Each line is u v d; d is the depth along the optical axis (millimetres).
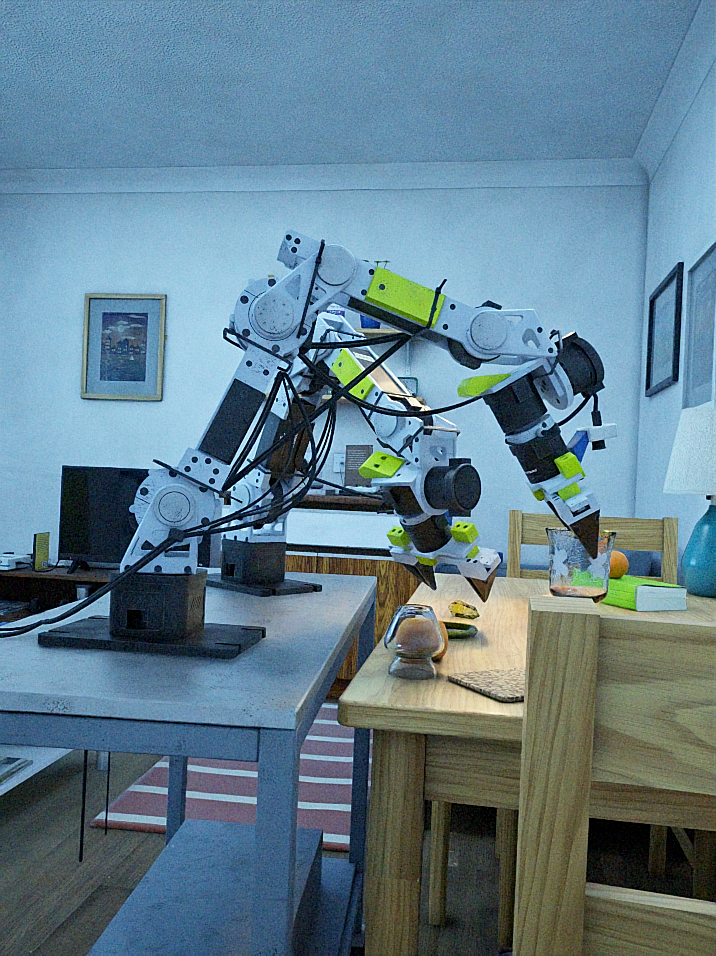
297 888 1222
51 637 828
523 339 952
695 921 402
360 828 1524
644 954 408
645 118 3178
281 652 840
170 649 808
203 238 3942
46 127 3502
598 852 2117
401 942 749
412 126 3330
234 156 3721
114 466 4007
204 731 640
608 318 3642
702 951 401
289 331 862
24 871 1892
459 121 3267
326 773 2576
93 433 4026
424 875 1950
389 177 3782
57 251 4061
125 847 2031
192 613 862
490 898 1856
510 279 3711
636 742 397
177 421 3958
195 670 747
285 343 868
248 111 3259
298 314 863
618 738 399
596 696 401
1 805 2253
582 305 3660
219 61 2879
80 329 4040
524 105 3109
